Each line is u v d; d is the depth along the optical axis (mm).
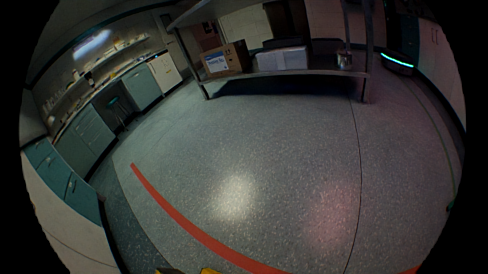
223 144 815
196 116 1221
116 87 1784
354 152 487
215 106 1248
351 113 659
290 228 373
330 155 531
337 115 690
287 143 670
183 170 745
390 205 242
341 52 635
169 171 772
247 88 1340
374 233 213
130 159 1060
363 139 509
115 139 1607
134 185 758
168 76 2313
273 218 422
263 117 895
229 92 1403
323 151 560
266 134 767
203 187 618
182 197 600
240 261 323
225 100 1279
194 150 856
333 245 266
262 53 858
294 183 502
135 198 659
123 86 1682
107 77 1565
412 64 509
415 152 283
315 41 917
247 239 385
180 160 822
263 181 556
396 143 389
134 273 246
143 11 1732
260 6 1921
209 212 508
